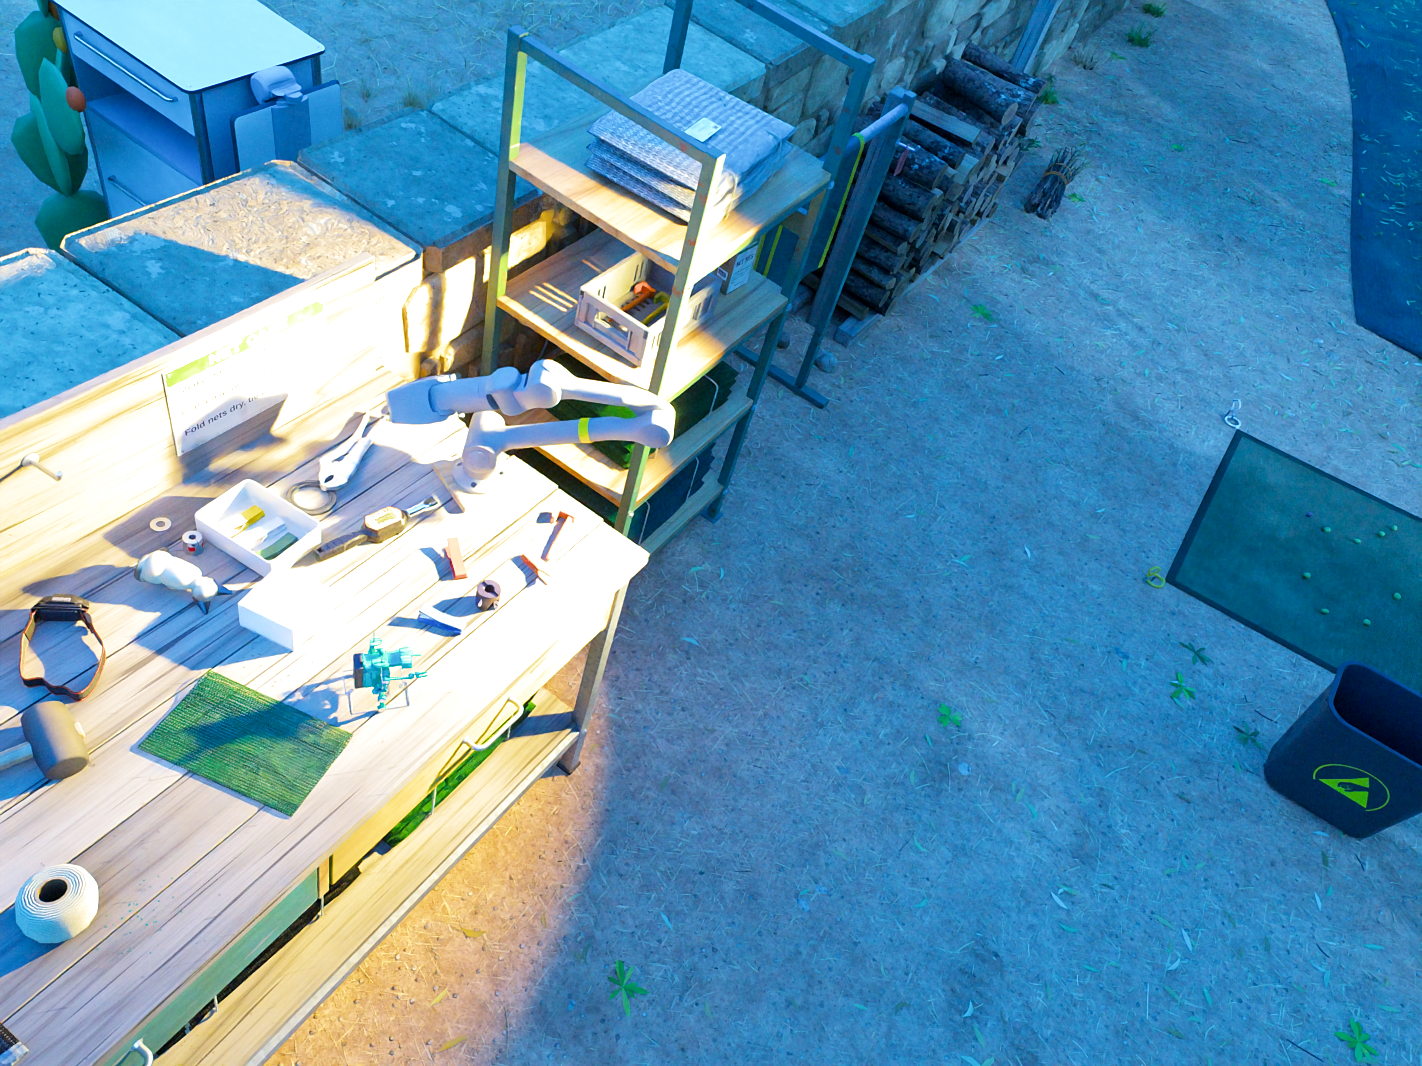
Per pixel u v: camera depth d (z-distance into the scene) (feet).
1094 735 11.187
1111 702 11.502
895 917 9.474
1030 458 13.695
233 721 6.231
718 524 11.858
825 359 13.818
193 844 5.799
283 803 6.001
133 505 6.967
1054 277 16.386
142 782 5.946
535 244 9.321
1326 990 10.020
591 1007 8.490
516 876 8.971
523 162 8.040
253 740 6.193
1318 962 10.169
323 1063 7.918
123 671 6.305
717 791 9.834
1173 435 14.591
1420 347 16.917
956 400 14.110
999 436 13.843
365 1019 8.128
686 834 9.513
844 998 8.958
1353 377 16.225
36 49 10.476
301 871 5.818
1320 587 13.304
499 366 9.969
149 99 10.104
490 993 8.397
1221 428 14.890
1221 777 11.210
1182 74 21.533
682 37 9.046
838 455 12.983
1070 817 10.511
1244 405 15.319
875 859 9.768
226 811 5.932
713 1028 8.591
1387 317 17.362
